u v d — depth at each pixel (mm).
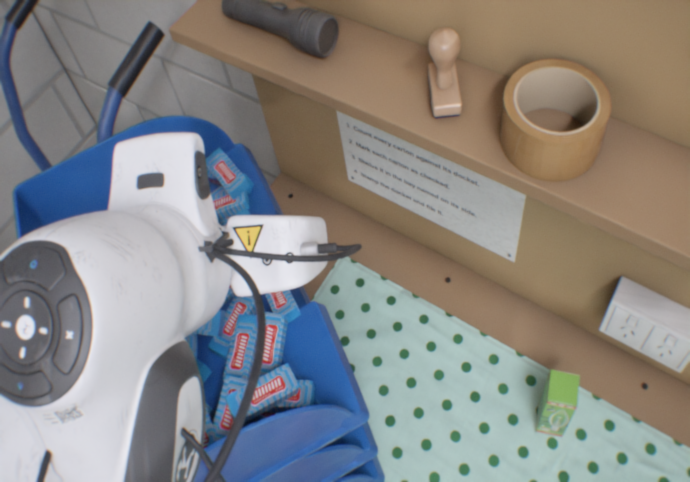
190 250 381
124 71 888
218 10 766
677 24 481
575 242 756
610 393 825
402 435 836
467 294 936
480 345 888
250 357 563
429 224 935
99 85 1485
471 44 635
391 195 942
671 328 698
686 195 530
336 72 673
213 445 452
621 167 555
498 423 826
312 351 579
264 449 500
